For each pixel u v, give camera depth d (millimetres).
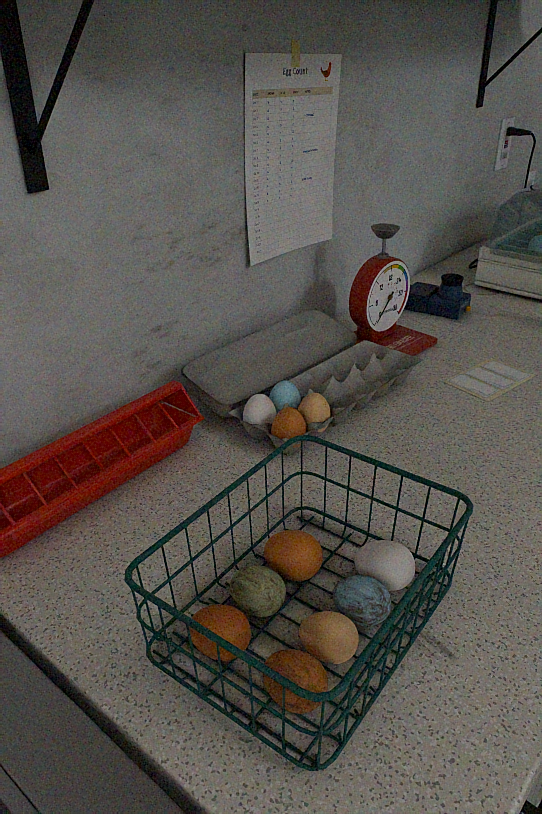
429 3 1115
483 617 580
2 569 635
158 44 734
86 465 776
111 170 740
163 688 519
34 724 493
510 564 637
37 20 623
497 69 1388
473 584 614
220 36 797
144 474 770
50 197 693
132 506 718
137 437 830
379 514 704
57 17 637
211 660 542
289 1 865
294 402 840
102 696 513
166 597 603
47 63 644
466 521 559
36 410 767
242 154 890
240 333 1012
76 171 707
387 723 492
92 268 763
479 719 494
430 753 471
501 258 1254
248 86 855
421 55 1148
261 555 650
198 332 938
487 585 613
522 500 723
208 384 908
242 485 750
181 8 741
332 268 1151
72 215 720
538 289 1231
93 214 740
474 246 1566
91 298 776
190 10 751
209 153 844
